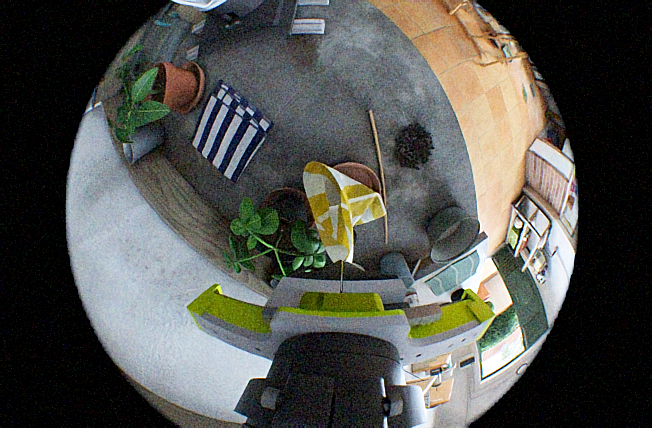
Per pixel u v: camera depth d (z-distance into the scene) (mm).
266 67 172
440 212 293
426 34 418
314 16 112
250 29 107
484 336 1628
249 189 312
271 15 88
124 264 116
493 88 451
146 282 149
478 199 1114
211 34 90
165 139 238
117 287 77
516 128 532
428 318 50
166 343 114
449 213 267
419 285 424
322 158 263
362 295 57
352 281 85
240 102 205
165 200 239
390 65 156
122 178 152
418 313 54
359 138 236
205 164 281
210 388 110
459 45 359
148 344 76
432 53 512
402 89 177
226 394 122
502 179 911
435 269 378
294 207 263
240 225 176
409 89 174
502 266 1351
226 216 366
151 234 203
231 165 276
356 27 121
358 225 343
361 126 224
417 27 401
